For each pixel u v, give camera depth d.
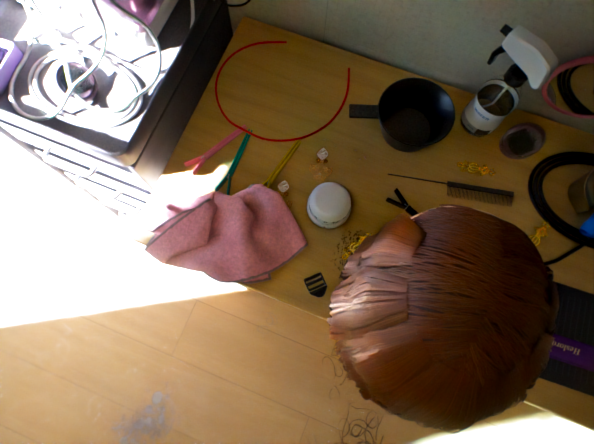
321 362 1.371
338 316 0.421
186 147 0.741
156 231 0.678
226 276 0.667
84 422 1.330
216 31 0.785
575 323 0.655
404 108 0.753
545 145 0.737
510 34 0.568
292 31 0.818
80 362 1.377
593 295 0.666
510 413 1.327
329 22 0.758
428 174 0.725
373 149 0.737
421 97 0.729
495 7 0.605
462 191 0.714
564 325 0.654
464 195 0.714
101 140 0.683
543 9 0.580
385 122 0.746
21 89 0.709
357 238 0.696
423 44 0.720
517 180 0.721
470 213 0.333
